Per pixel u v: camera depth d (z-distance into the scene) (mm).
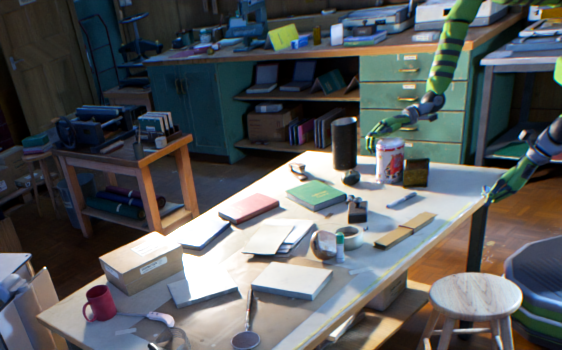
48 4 6424
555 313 2183
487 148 3393
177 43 5025
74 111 7066
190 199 3729
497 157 3262
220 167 4960
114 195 4133
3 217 4261
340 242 1786
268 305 1731
